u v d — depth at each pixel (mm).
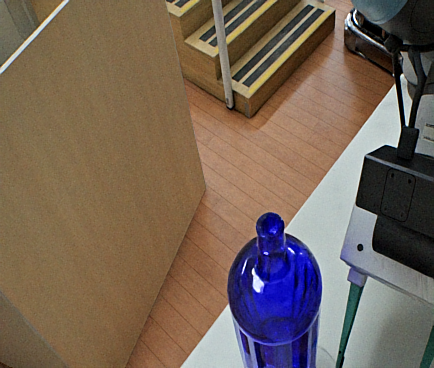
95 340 1246
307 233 571
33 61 864
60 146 977
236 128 2018
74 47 964
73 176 1035
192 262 1639
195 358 492
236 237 1684
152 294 1537
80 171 1056
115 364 1377
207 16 2129
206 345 499
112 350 1345
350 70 2178
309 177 1819
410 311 501
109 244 1228
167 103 1401
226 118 2061
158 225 1489
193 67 2134
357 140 655
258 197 1783
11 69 819
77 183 1053
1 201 850
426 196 267
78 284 1126
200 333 1481
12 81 826
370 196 289
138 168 1304
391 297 512
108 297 1271
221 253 1650
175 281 1600
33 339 1056
